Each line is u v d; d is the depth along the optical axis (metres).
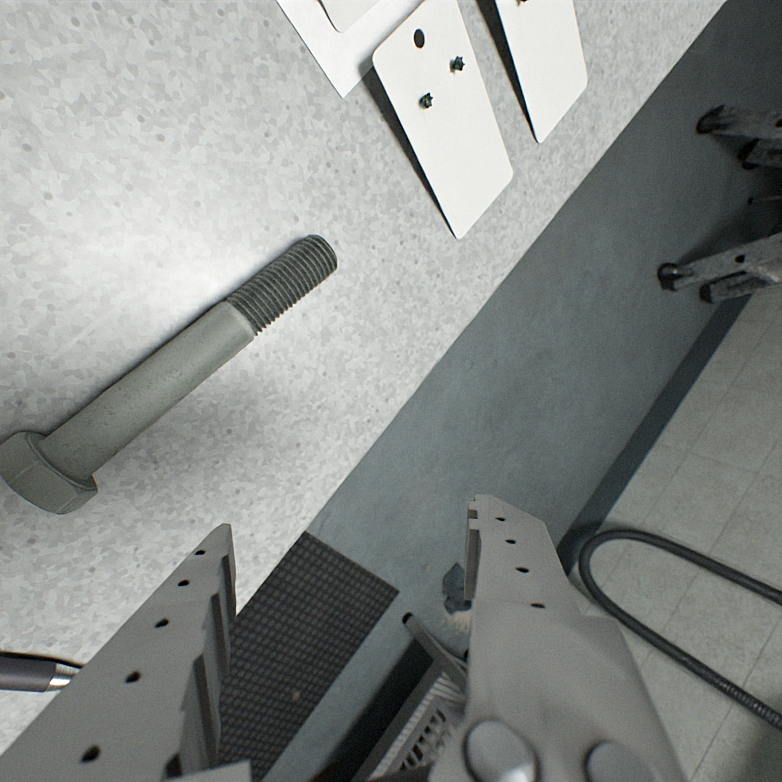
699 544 1.700
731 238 2.176
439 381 1.400
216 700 0.068
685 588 1.641
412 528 1.500
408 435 1.387
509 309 1.486
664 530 1.803
